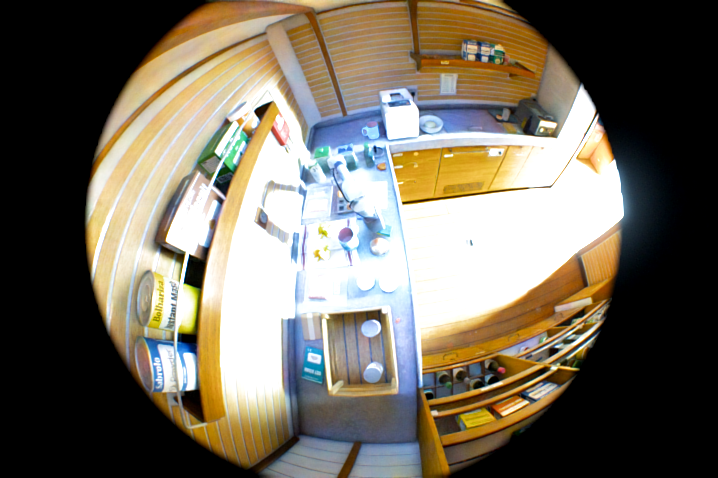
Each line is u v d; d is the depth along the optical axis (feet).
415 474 0.821
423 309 5.354
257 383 1.770
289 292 3.214
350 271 3.371
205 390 0.723
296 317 3.162
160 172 1.106
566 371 0.769
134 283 0.755
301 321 3.077
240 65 2.088
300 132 4.663
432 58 3.041
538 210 5.623
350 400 2.275
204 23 0.350
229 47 1.674
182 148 1.349
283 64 3.591
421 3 2.192
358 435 1.885
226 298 1.810
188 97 1.288
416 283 5.789
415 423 1.839
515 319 4.287
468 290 5.241
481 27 2.352
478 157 4.813
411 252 6.304
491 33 2.401
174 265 1.217
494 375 2.442
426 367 3.249
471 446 0.643
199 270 1.346
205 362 0.851
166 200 1.190
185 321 0.886
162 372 0.516
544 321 3.403
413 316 2.704
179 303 0.837
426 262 6.024
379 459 1.294
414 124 4.222
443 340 4.737
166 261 1.131
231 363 1.525
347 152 4.002
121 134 0.594
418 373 2.236
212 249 1.234
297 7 1.460
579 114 2.280
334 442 1.818
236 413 1.197
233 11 0.480
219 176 1.714
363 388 2.166
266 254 2.773
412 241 6.475
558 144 3.629
